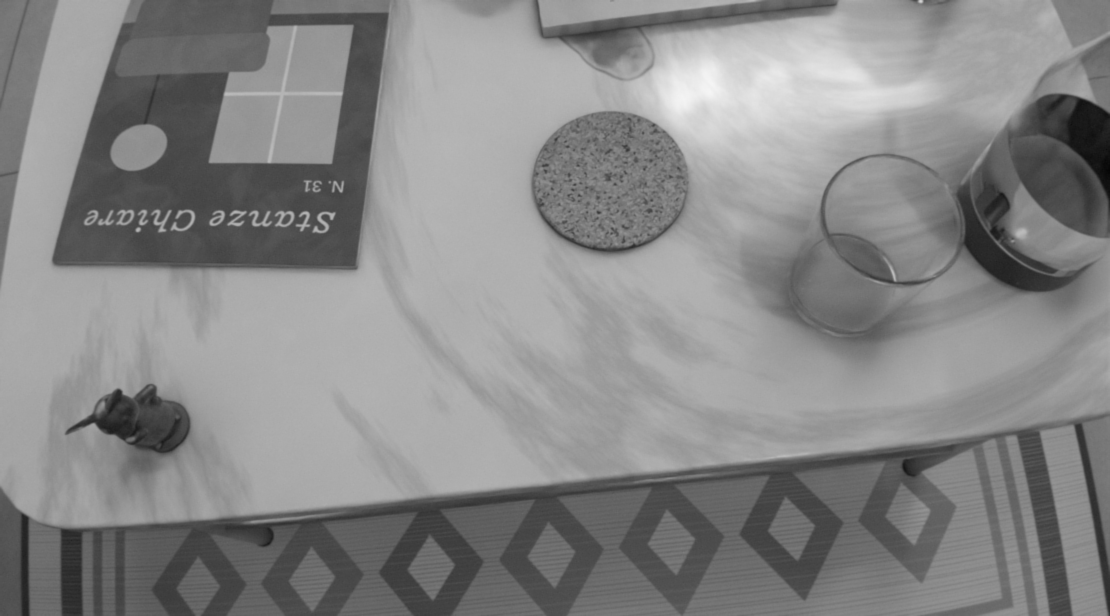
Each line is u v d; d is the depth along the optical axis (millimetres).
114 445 480
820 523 853
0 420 488
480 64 564
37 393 494
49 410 489
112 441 481
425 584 848
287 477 470
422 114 552
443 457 471
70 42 591
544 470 466
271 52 569
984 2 570
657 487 873
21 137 1072
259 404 486
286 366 494
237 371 494
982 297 491
